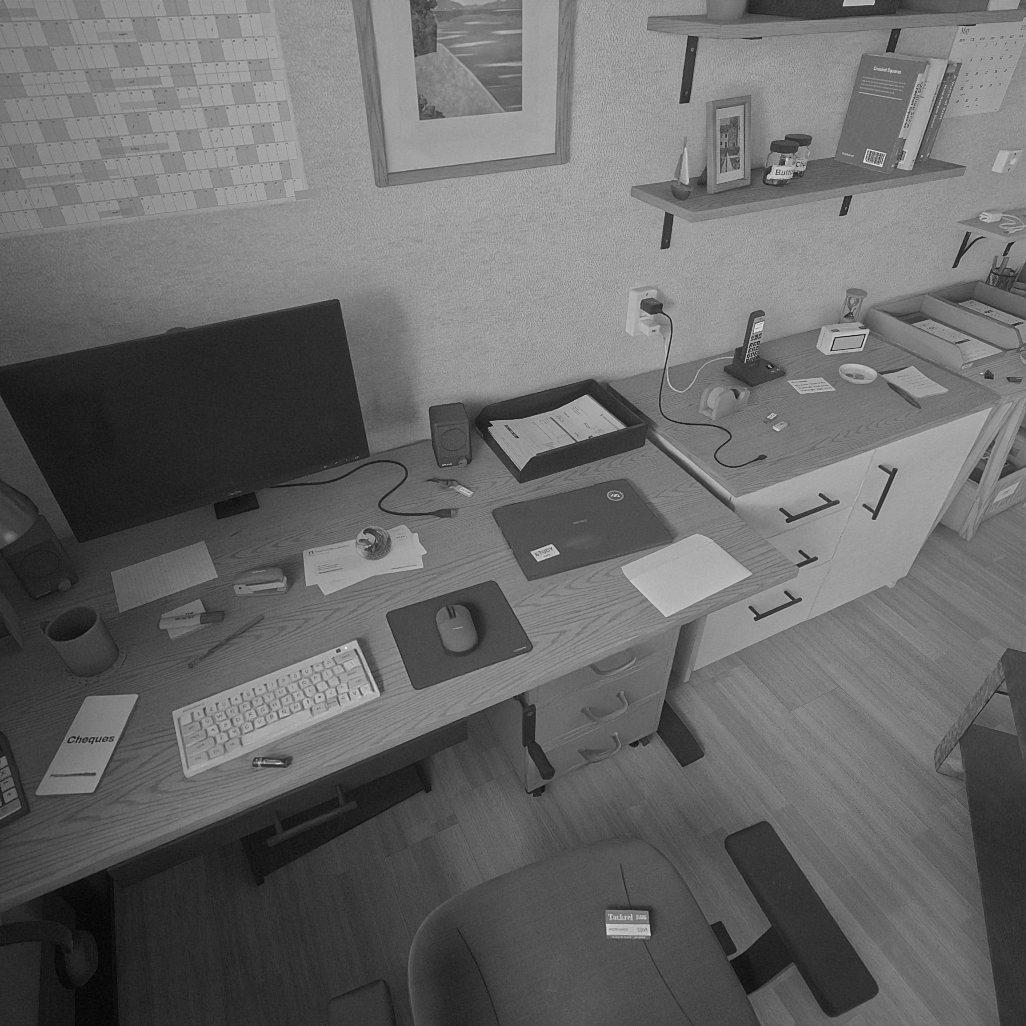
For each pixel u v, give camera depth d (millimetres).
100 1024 1334
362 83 1221
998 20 1492
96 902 1493
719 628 1857
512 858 1613
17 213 1111
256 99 1167
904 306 2232
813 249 1967
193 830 966
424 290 1505
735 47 1504
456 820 1685
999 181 2162
